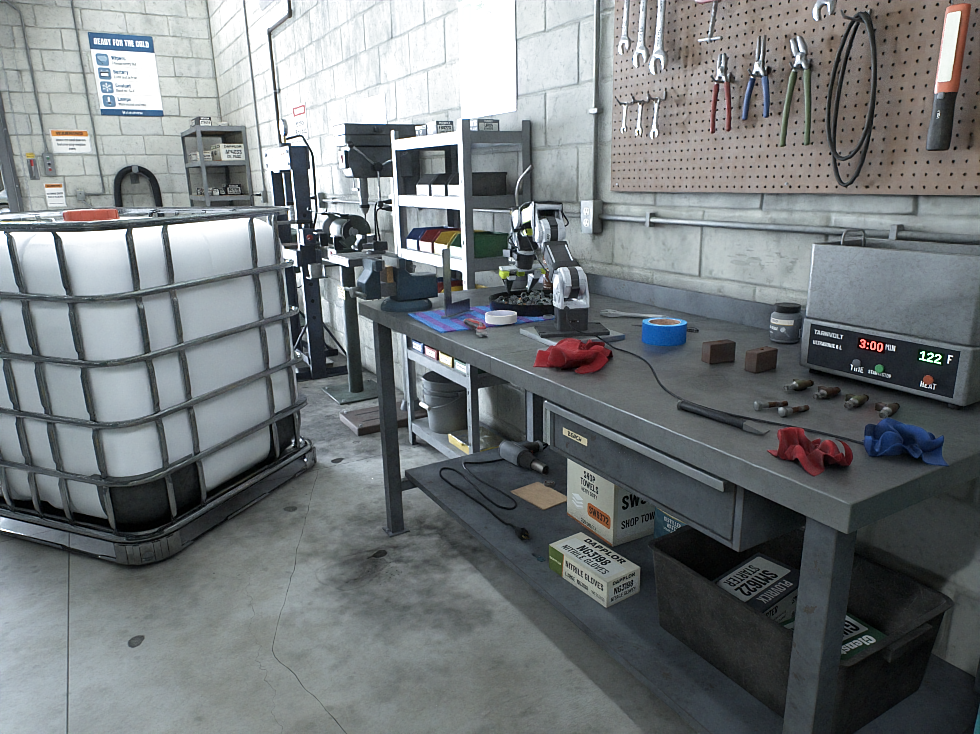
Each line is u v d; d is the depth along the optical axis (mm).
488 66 2894
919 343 1246
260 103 6265
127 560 2407
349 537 2601
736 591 1582
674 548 1692
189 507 2658
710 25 1813
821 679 1024
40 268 2237
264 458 2990
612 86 2277
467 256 2682
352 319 4197
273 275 2902
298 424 3103
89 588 2311
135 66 7359
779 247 1826
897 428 1056
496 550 2065
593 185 2405
